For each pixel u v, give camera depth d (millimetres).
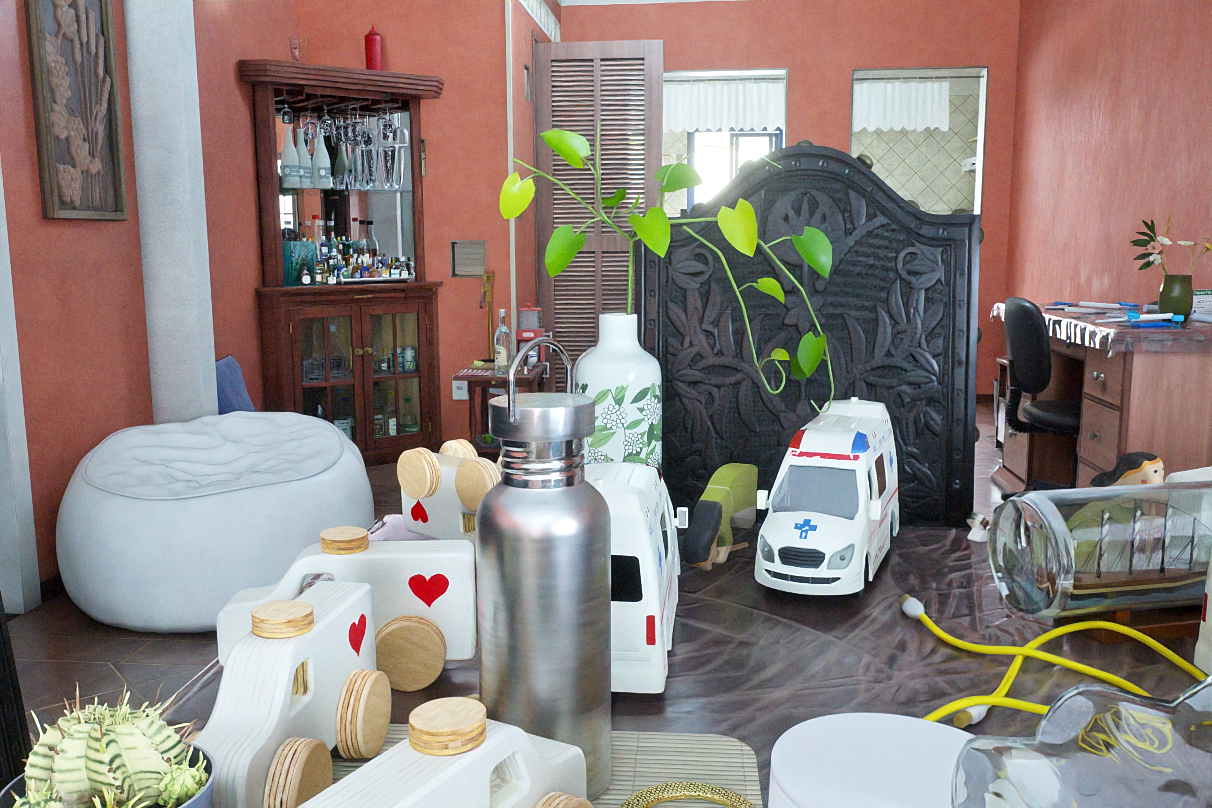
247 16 4593
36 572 3164
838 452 927
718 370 1373
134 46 3636
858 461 920
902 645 799
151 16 3614
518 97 5303
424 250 5262
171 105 3655
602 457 1031
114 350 3586
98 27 3441
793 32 6648
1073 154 5517
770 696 712
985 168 6656
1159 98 4469
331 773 561
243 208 4571
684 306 1375
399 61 5131
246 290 4608
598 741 571
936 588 927
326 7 5127
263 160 4672
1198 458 3346
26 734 862
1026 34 6355
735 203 1363
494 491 564
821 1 6603
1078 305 4390
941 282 1341
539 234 5886
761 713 686
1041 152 6048
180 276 3747
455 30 5081
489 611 558
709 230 1368
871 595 910
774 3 6633
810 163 1351
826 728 442
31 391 3147
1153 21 4537
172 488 2971
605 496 691
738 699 707
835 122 6706
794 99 6710
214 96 4294
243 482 2978
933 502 1355
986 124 6615
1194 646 793
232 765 502
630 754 627
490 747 445
